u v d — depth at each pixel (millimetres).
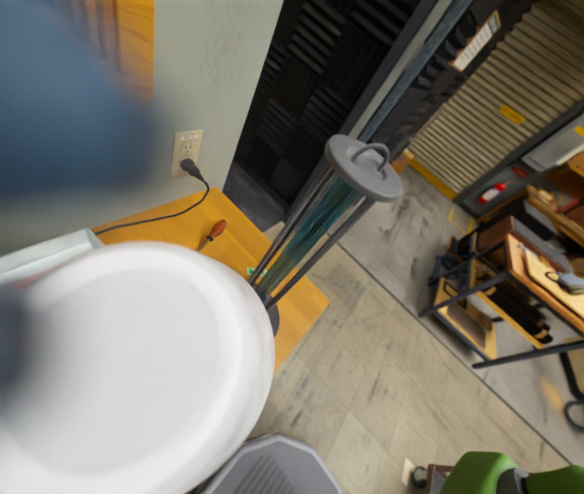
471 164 4178
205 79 456
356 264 2269
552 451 1984
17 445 103
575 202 3323
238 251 638
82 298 127
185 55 398
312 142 1794
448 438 1639
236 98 548
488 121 3846
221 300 144
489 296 1873
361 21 1338
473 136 4010
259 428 1206
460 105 3946
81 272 131
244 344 140
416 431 1565
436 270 2755
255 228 712
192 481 125
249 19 435
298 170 1982
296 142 1892
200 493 825
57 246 444
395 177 246
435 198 4259
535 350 1826
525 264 1787
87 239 483
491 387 2106
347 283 2072
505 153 3889
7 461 100
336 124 1666
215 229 616
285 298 618
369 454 1362
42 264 434
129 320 129
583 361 2654
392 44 1310
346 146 235
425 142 4412
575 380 2644
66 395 112
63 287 127
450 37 1126
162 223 587
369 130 1453
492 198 4260
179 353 129
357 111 1432
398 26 1280
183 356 129
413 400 1688
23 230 414
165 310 135
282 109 1831
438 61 1216
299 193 1923
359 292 2072
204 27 390
